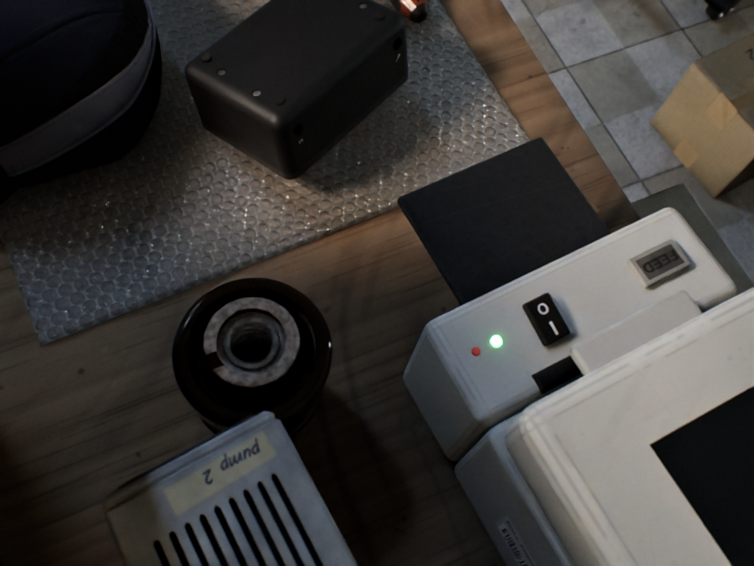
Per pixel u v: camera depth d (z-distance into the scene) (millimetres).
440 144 636
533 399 444
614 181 637
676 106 1604
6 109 508
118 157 589
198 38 655
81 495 496
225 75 557
